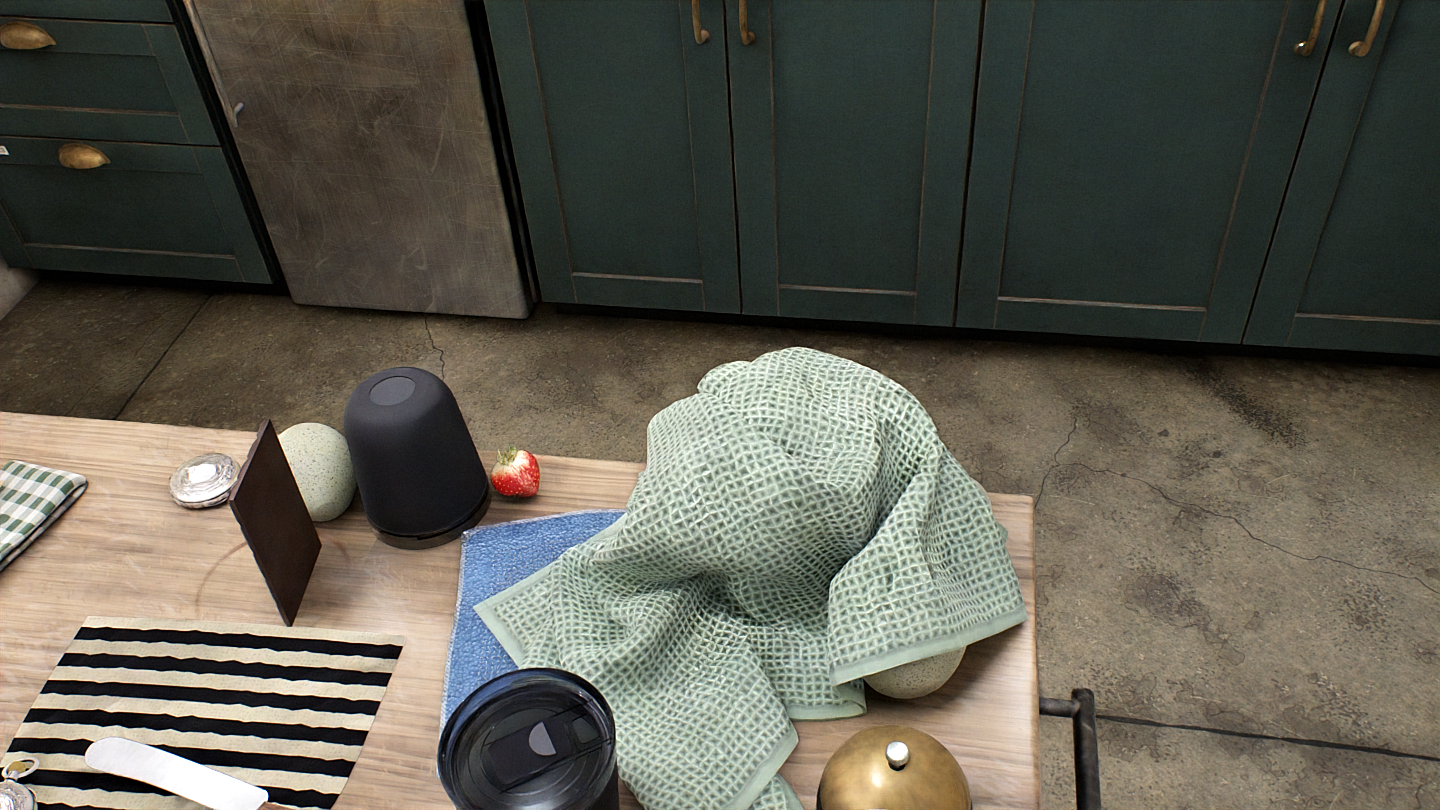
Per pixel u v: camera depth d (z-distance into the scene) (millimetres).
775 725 719
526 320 2546
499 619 800
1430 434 2164
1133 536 2030
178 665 797
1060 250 2177
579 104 2145
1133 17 1884
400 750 741
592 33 2052
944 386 2325
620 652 731
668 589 772
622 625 760
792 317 2458
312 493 847
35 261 2613
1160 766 1724
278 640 806
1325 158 1975
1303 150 1972
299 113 2238
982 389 2313
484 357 2465
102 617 830
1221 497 2083
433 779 726
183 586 847
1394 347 2188
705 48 2026
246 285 2653
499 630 794
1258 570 1966
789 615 784
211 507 901
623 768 702
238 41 2160
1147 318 2233
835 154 2125
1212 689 1810
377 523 852
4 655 813
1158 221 2107
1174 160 2028
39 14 2205
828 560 755
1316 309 2171
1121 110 1986
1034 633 779
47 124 2365
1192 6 1858
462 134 2208
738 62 2032
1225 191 2050
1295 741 1742
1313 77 1892
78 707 778
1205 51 1900
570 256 2371
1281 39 1862
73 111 2334
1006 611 767
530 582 821
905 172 2125
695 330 2491
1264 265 2128
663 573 760
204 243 2509
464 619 805
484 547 848
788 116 2091
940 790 656
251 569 854
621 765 703
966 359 2378
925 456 758
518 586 820
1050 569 1988
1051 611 1927
